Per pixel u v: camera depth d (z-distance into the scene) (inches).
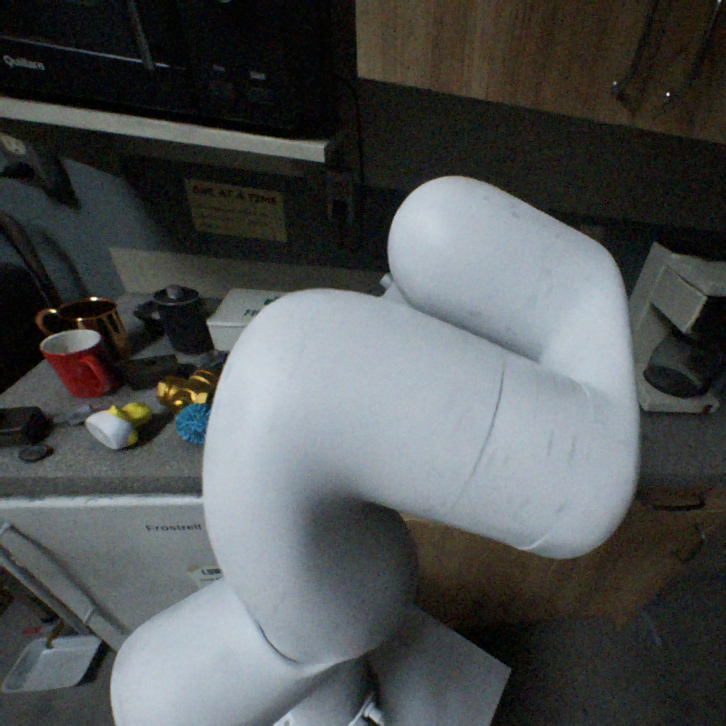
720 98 25.38
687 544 42.03
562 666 52.03
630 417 6.74
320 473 5.32
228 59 19.20
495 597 44.12
